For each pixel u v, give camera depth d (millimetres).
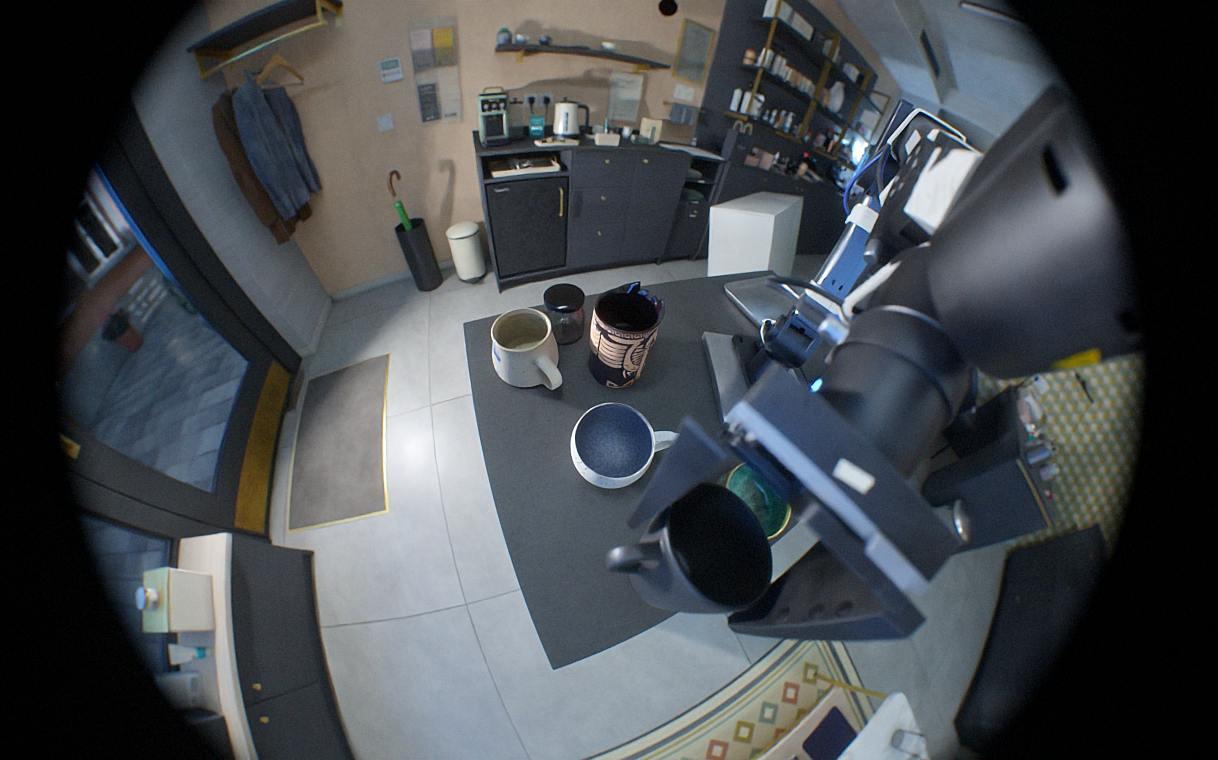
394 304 1597
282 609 406
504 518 298
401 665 538
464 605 733
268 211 677
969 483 709
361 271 1530
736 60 1230
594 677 631
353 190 1129
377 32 571
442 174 1345
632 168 1386
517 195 1280
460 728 439
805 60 1235
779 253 1397
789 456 72
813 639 67
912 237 84
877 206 202
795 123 1765
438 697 497
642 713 548
